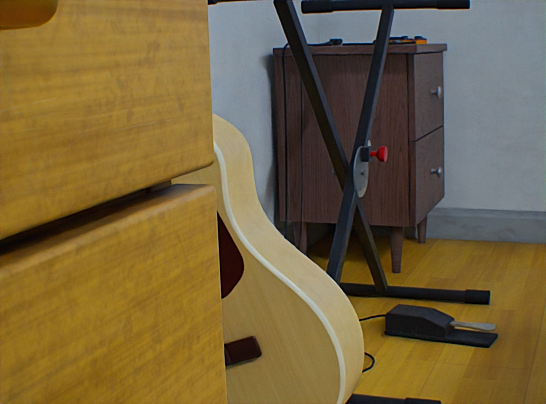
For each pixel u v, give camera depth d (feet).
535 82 8.021
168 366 0.975
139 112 0.894
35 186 0.730
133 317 0.898
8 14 0.508
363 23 8.581
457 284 7.031
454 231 8.581
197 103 1.021
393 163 7.172
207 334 1.071
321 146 7.393
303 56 4.718
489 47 8.132
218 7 6.469
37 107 0.728
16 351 0.710
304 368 3.293
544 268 7.364
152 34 0.912
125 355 0.884
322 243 8.686
